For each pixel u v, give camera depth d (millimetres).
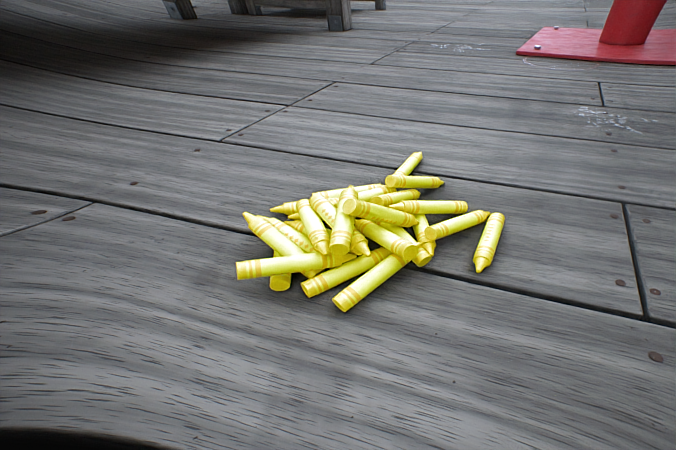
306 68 955
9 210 414
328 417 229
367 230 337
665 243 370
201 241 370
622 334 280
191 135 592
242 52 1112
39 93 726
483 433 221
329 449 214
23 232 383
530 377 251
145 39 1226
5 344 282
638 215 410
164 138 581
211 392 242
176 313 295
